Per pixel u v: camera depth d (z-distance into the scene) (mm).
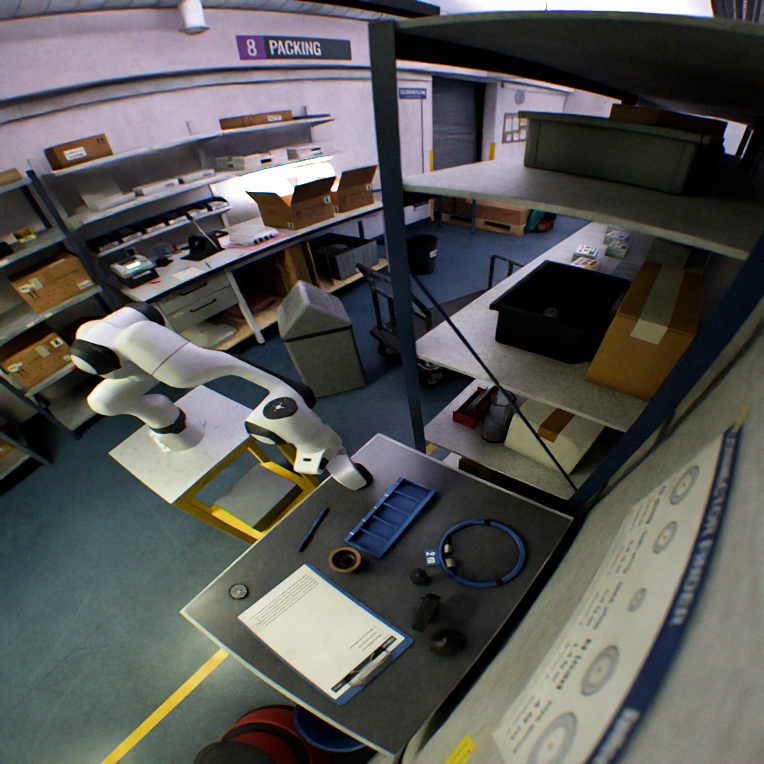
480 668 724
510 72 490
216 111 2002
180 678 1140
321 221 2674
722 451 330
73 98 1242
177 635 1284
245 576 759
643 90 808
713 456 346
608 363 657
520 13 229
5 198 1330
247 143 2370
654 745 126
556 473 997
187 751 902
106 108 1448
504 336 774
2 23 652
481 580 781
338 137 2983
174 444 1082
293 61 2014
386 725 537
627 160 493
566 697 250
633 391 678
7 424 1893
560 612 513
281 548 819
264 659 621
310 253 2686
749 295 354
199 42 1459
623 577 365
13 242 1505
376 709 561
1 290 1580
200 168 2221
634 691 178
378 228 4232
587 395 692
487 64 439
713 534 245
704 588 213
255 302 2888
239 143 2320
